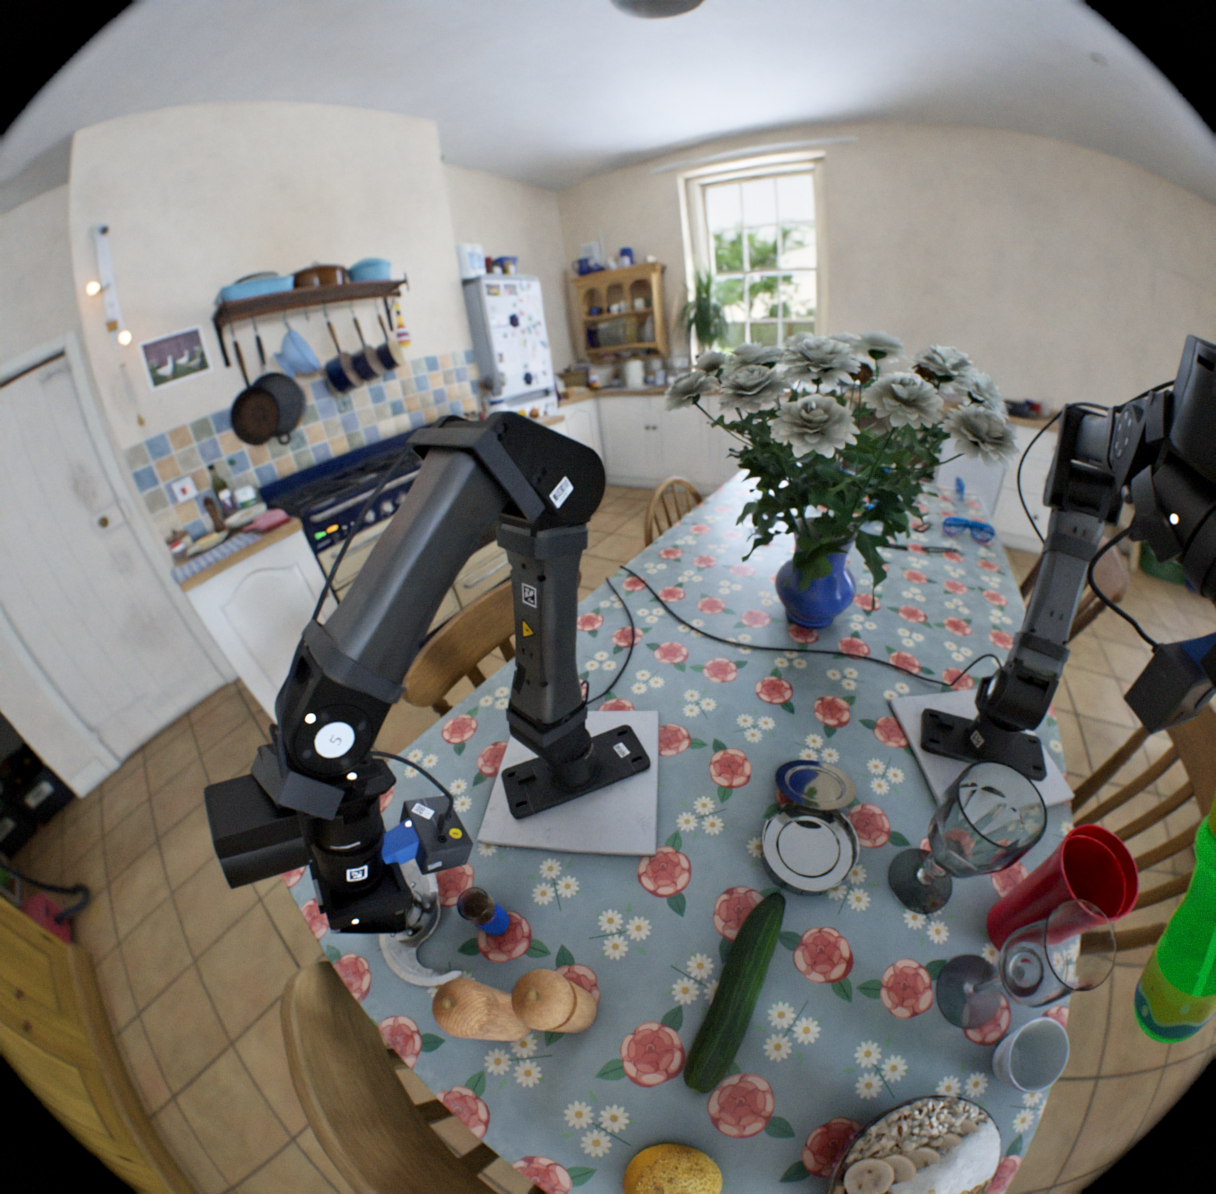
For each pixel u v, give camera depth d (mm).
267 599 1252
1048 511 1911
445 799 363
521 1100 212
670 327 3267
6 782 832
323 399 1712
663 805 463
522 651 385
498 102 1474
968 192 1515
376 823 265
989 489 2107
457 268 2085
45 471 910
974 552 847
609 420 3491
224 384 1303
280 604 1298
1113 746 934
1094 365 1589
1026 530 2058
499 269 2271
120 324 833
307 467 1726
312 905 362
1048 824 319
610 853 414
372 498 271
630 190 2696
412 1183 130
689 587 861
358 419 1901
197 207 880
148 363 998
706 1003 276
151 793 1242
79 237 520
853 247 2179
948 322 2102
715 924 339
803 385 2843
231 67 494
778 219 2491
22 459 789
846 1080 191
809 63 1093
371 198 1499
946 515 1036
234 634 1166
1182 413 91
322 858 243
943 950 259
